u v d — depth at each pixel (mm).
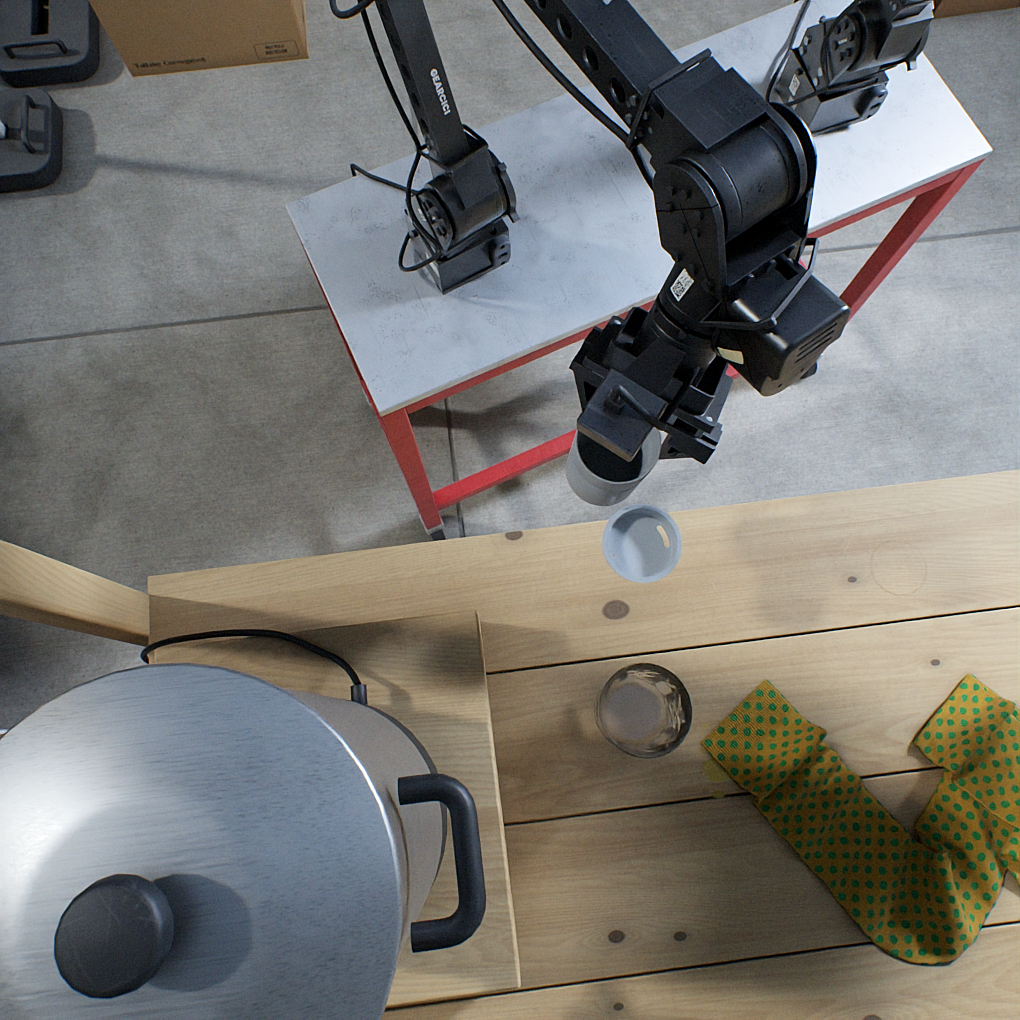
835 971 772
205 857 357
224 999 343
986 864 784
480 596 863
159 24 1834
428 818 564
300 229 1063
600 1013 764
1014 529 880
